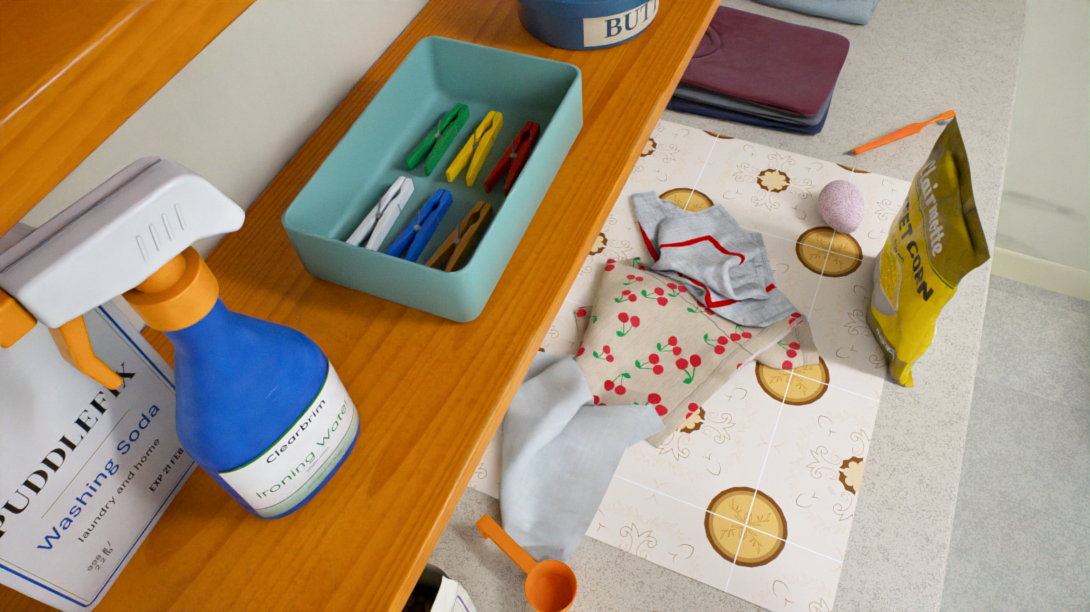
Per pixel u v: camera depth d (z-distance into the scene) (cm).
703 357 94.3
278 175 59.9
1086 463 180.2
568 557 82.7
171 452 43.2
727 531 83.5
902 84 124.2
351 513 43.7
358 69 66.1
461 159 57.9
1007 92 122.0
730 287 96.7
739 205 110.6
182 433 36.8
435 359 49.4
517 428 89.1
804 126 116.9
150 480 42.2
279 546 42.8
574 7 62.4
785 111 115.2
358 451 45.9
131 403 39.2
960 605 163.5
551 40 66.9
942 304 79.9
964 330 96.8
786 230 107.5
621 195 112.9
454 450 45.6
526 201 53.0
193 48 17.6
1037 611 161.9
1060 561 167.6
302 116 61.2
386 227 54.9
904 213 87.3
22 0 16.3
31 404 33.6
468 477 45.8
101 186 28.3
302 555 42.4
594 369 93.2
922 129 118.0
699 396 92.6
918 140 116.7
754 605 79.0
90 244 26.7
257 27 53.8
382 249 54.6
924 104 121.3
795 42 123.4
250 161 57.2
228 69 52.5
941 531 82.4
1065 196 185.8
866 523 83.4
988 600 163.7
